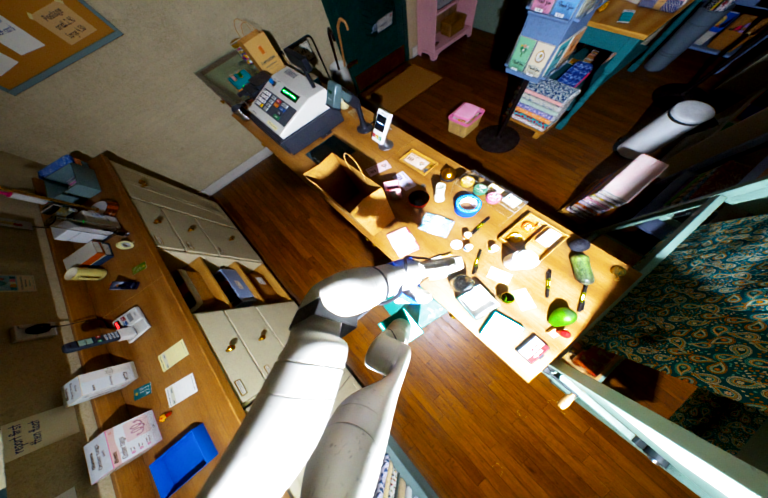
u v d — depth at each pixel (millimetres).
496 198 725
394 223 880
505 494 1185
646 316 648
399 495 1085
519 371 647
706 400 718
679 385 1232
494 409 1319
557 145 1885
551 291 708
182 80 1516
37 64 1128
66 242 1098
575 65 1821
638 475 1135
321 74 2077
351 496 172
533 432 1256
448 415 1343
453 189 894
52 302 882
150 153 1713
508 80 2234
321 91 939
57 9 1053
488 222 822
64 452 631
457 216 849
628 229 1561
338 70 1956
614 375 1290
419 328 719
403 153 998
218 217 1884
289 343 182
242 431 135
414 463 1288
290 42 1737
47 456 607
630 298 748
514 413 1298
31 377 696
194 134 1801
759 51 1908
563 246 751
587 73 1776
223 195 2274
